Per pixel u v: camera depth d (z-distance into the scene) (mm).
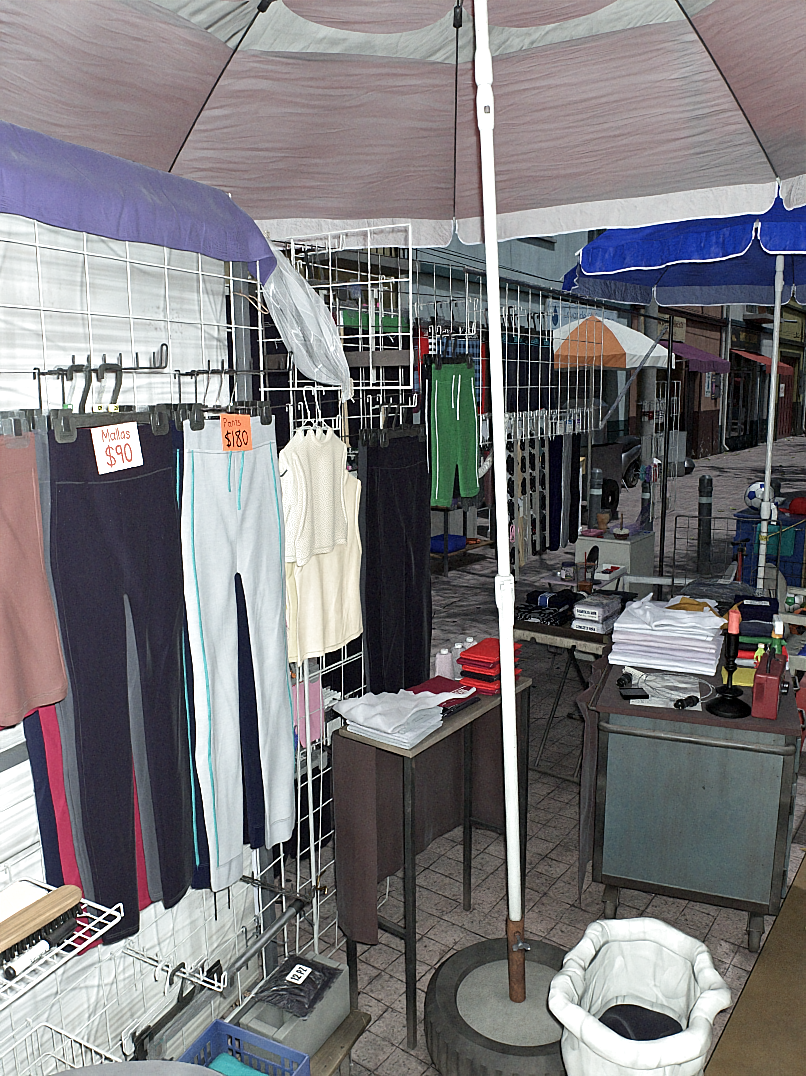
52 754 1296
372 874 2075
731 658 2394
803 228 2716
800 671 4939
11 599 1083
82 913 1228
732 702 2397
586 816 2702
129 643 1388
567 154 2671
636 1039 1685
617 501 11116
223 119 2409
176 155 2492
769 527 5869
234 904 1896
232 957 1987
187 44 2057
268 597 1729
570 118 2530
